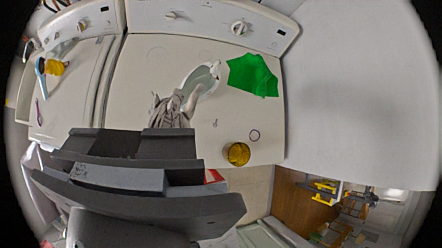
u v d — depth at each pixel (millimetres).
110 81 376
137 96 381
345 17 235
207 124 450
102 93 336
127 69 371
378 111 197
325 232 1765
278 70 578
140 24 352
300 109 519
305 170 461
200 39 468
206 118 451
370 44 182
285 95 617
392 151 143
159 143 51
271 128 532
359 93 259
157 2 291
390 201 985
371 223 1176
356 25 206
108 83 367
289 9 476
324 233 1752
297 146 523
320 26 360
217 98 469
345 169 292
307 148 468
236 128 482
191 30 432
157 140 52
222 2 335
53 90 218
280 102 561
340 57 309
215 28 437
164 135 53
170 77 422
